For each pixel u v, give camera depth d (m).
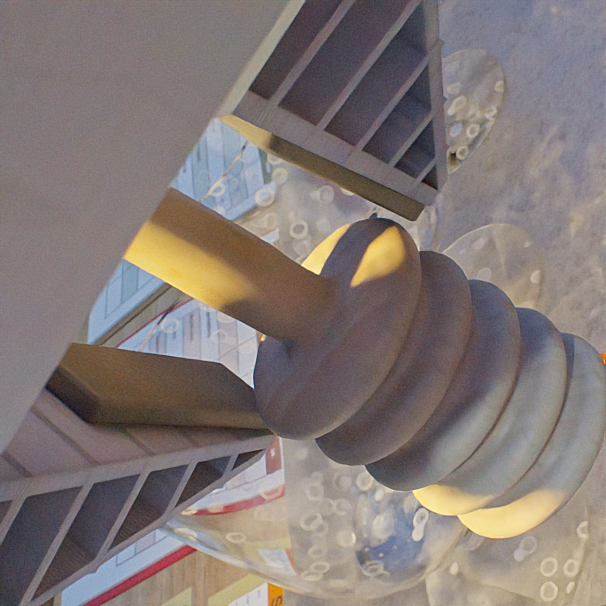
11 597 0.094
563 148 0.538
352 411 0.109
